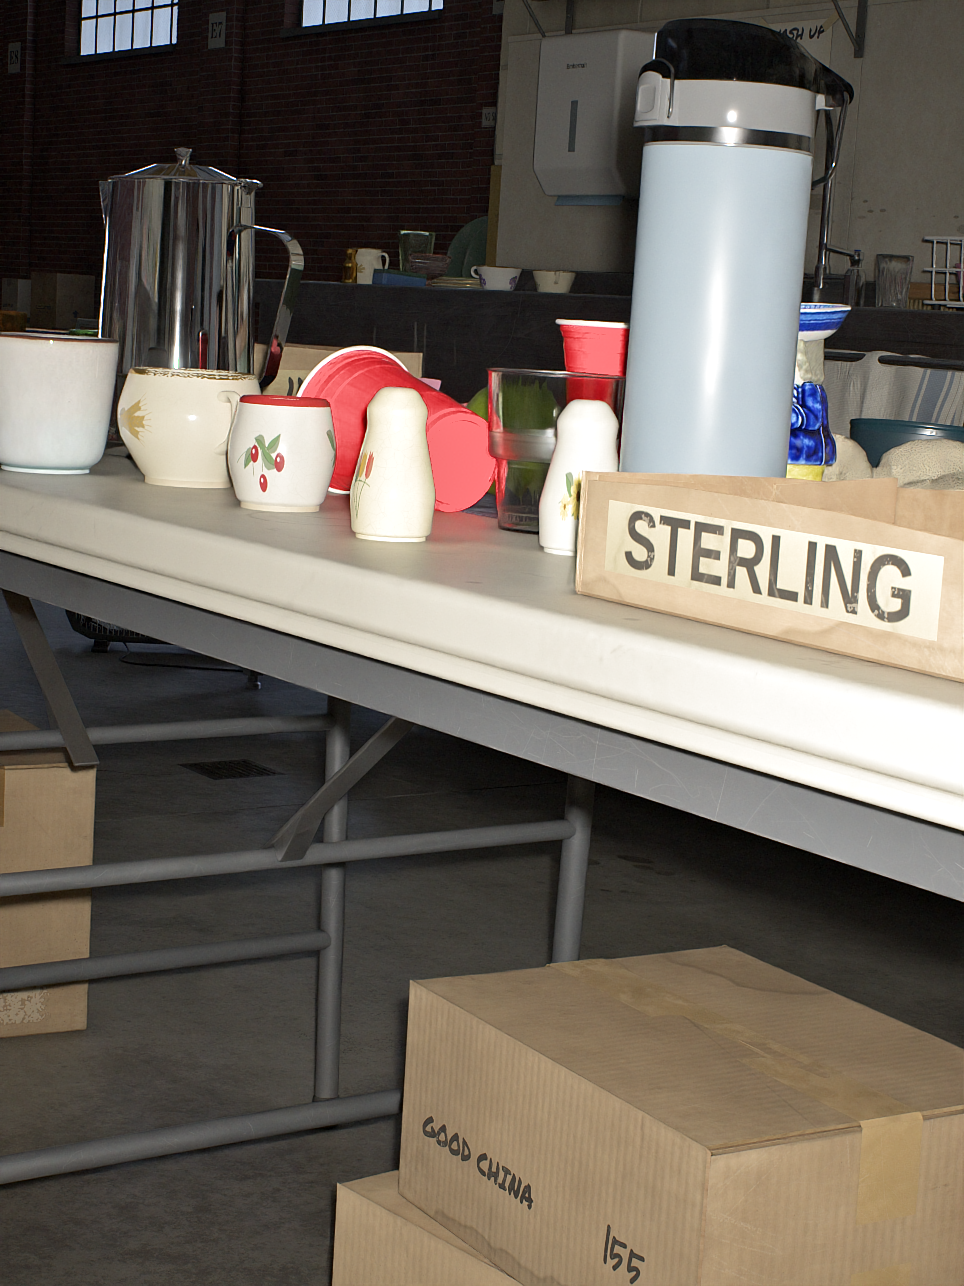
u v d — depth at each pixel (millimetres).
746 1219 1350
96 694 4937
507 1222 1520
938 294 4137
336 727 2372
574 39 4898
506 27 5326
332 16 19024
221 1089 2525
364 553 1114
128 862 1799
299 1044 2694
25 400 1448
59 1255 2067
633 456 1087
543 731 1006
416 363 2325
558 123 4953
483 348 4302
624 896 3478
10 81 23711
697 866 3700
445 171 17465
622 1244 1402
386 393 1176
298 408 1296
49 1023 2675
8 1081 2509
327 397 1406
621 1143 1403
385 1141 2397
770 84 1047
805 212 1073
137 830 3714
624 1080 1438
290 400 1296
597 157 4846
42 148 23360
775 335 1067
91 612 1375
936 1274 1437
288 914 3261
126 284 1631
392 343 4556
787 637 883
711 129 1047
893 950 3264
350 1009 2839
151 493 1375
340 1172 2304
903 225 4308
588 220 5090
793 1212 1368
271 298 4929
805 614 874
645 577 954
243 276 1652
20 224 23622
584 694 927
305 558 1096
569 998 1607
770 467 1079
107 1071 2561
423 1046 1612
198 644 1265
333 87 18745
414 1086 1625
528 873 3585
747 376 1063
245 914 3247
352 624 1062
